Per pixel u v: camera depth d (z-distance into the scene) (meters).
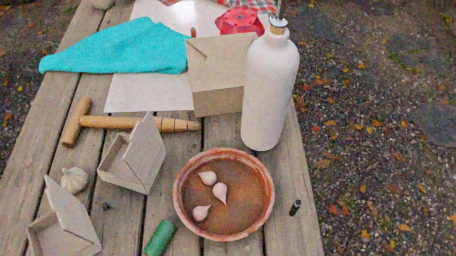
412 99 1.752
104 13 0.862
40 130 0.602
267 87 0.426
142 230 0.500
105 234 0.480
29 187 0.526
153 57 0.717
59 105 0.643
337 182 1.427
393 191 1.398
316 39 2.070
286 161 0.564
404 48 2.033
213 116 0.626
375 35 2.120
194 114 0.628
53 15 2.273
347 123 1.644
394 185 1.416
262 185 0.525
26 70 1.889
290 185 0.535
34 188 0.525
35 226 0.460
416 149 1.543
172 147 0.581
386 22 2.228
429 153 1.526
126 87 0.672
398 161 1.501
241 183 0.531
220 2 0.856
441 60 1.968
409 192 1.398
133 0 0.891
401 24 2.222
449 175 1.443
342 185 1.421
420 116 1.667
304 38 2.078
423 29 2.193
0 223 0.484
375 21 2.225
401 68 1.910
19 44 2.058
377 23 2.218
